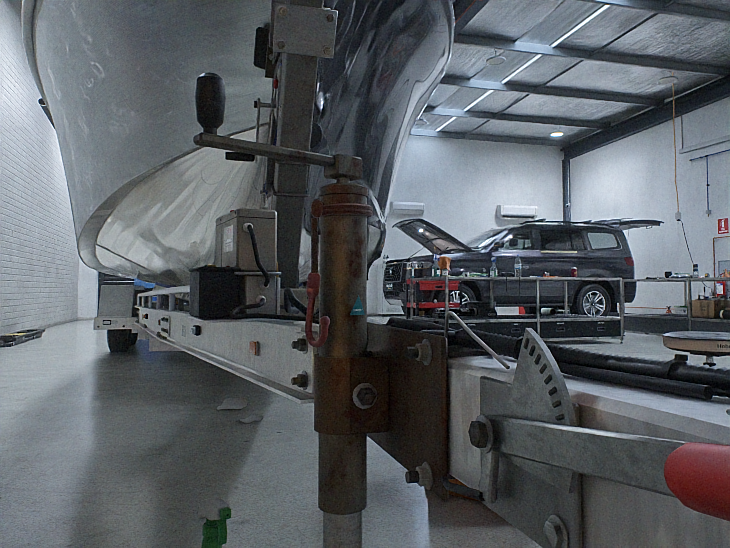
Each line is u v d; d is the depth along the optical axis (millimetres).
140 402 3485
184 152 2693
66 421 2995
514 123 14716
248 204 2751
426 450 655
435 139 15517
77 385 4114
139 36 2448
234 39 2275
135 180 2981
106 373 4694
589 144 15557
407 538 1582
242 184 2690
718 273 11824
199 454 2385
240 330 1783
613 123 14822
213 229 2936
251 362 1666
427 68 3182
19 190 8550
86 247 3975
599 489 390
